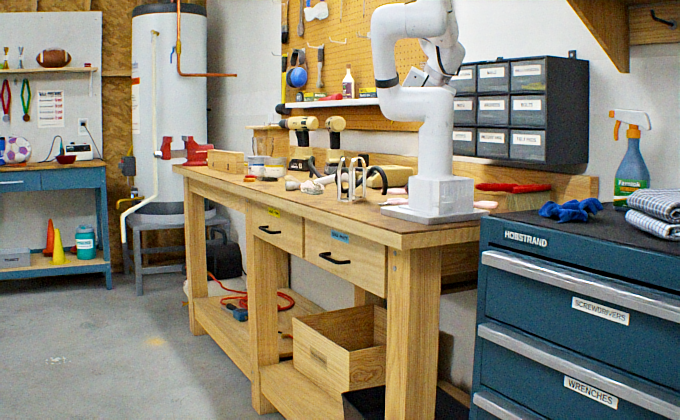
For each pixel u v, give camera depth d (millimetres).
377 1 2433
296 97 3029
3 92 4044
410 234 1291
